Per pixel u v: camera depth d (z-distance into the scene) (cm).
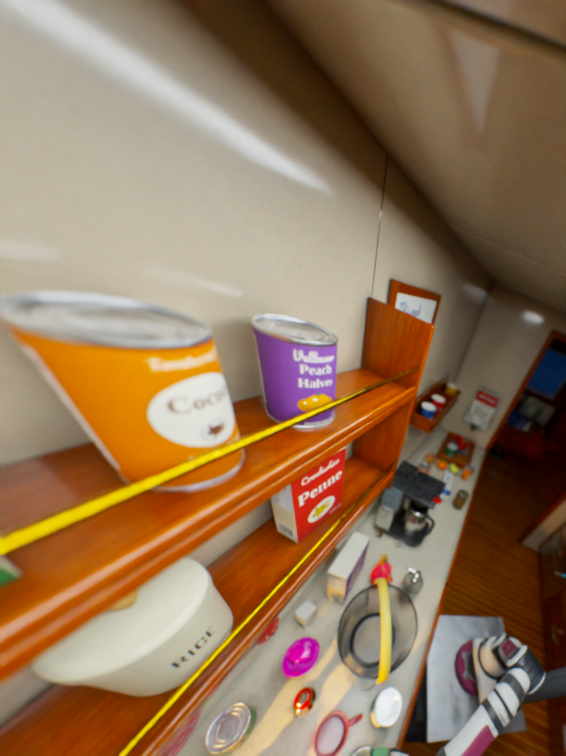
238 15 17.5
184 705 26.5
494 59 15.0
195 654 26.9
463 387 184.3
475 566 216.3
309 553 39.0
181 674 26.9
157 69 15.5
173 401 15.6
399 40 16.6
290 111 22.6
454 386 149.8
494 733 43.7
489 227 47.3
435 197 44.1
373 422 38.2
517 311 147.9
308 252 30.4
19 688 23.1
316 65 22.8
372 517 116.4
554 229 35.2
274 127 22.0
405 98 21.9
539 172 23.9
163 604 23.1
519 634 183.1
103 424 14.8
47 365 12.5
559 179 23.6
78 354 12.2
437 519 129.8
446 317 94.5
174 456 17.5
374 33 16.9
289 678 66.5
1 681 11.2
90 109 14.1
